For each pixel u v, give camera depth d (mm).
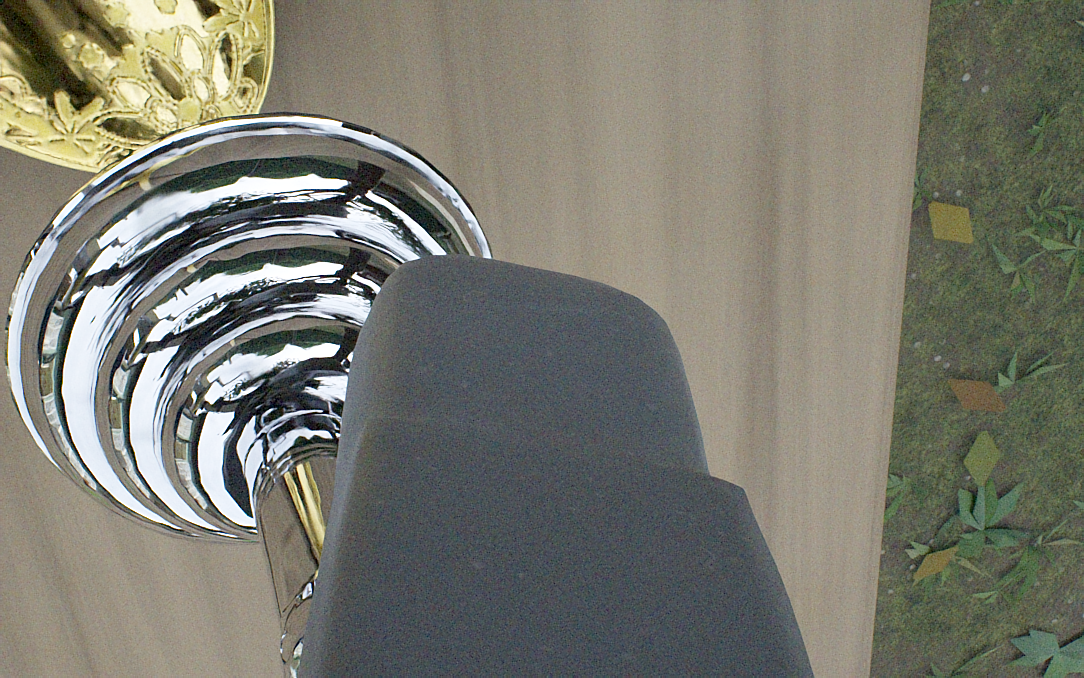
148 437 104
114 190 103
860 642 214
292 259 102
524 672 51
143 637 188
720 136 164
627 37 155
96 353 104
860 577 207
